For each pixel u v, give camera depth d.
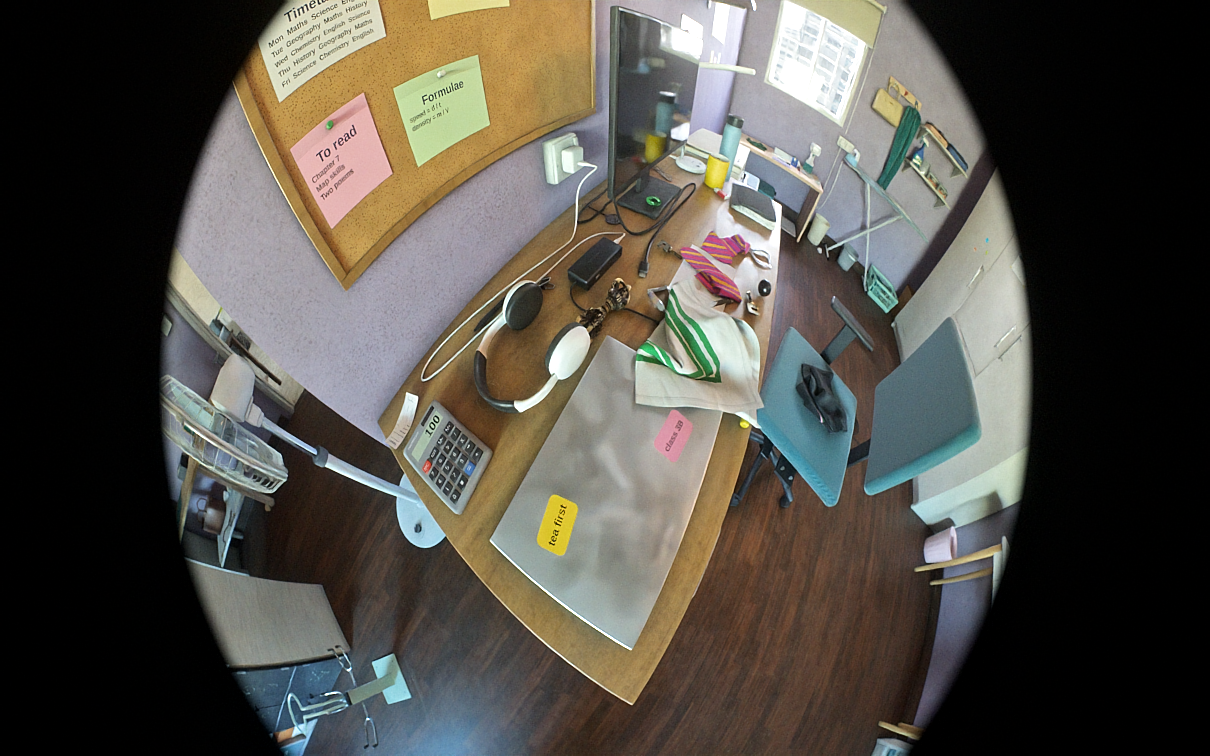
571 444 0.338
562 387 0.405
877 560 0.720
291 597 0.437
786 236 1.944
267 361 1.393
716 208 0.667
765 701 0.557
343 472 0.525
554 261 0.538
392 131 0.199
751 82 1.476
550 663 0.718
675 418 0.352
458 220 0.384
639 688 0.218
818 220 1.767
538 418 0.382
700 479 0.313
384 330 0.336
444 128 0.261
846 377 1.250
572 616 0.264
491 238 0.474
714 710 0.585
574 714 0.618
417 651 0.669
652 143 0.497
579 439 0.341
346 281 0.233
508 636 0.759
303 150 0.107
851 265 1.742
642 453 0.331
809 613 0.706
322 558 0.755
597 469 0.323
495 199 0.433
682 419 0.351
